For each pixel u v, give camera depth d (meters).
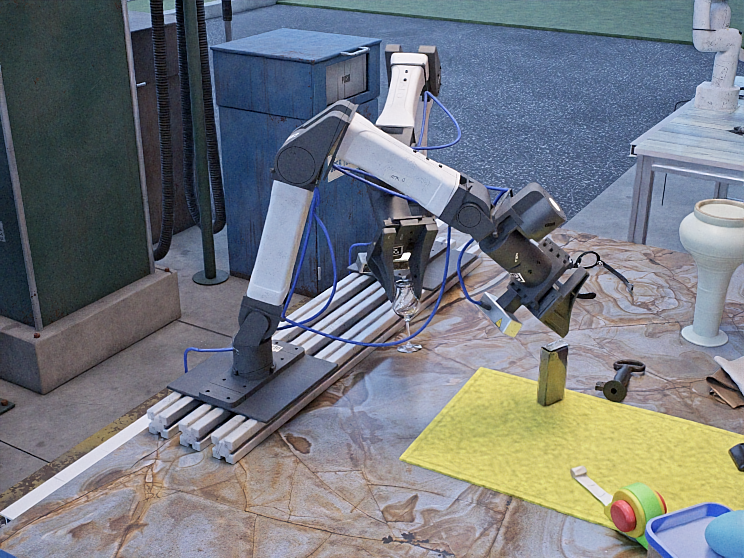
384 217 1.494
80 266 3.150
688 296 1.888
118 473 1.356
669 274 1.985
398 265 1.573
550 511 1.278
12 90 2.770
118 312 3.266
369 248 1.517
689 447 1.407
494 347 1.696
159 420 1.426
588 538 1.228
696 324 1.714
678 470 1.355
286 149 1.308
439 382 1.586
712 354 1.673
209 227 3.777
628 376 1.564
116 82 3.110
